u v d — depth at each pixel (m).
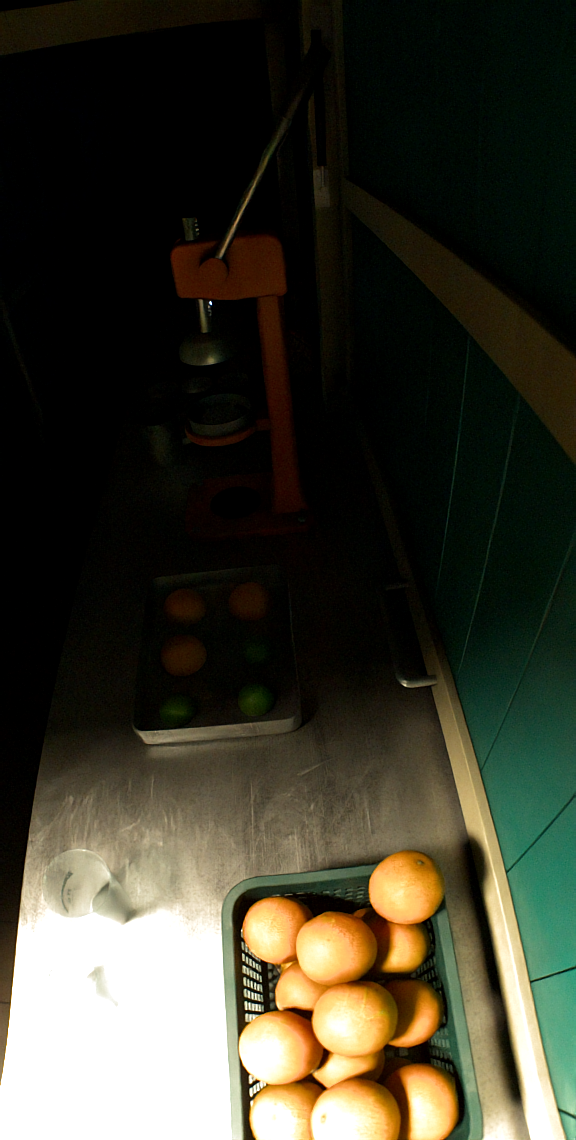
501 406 0.448
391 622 0.808
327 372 1.279
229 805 0.708
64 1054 0.486
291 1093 0.369
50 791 0.730
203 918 0.606
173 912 0.612
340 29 0.703
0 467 2.652
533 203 0.311
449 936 0.468
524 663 0.464
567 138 0.249
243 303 1.999
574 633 0.367
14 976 0.548
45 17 1.580
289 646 0.876
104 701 0.832
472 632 0.607
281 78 1.806
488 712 0.572
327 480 1.169
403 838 0.660
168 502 1.158
